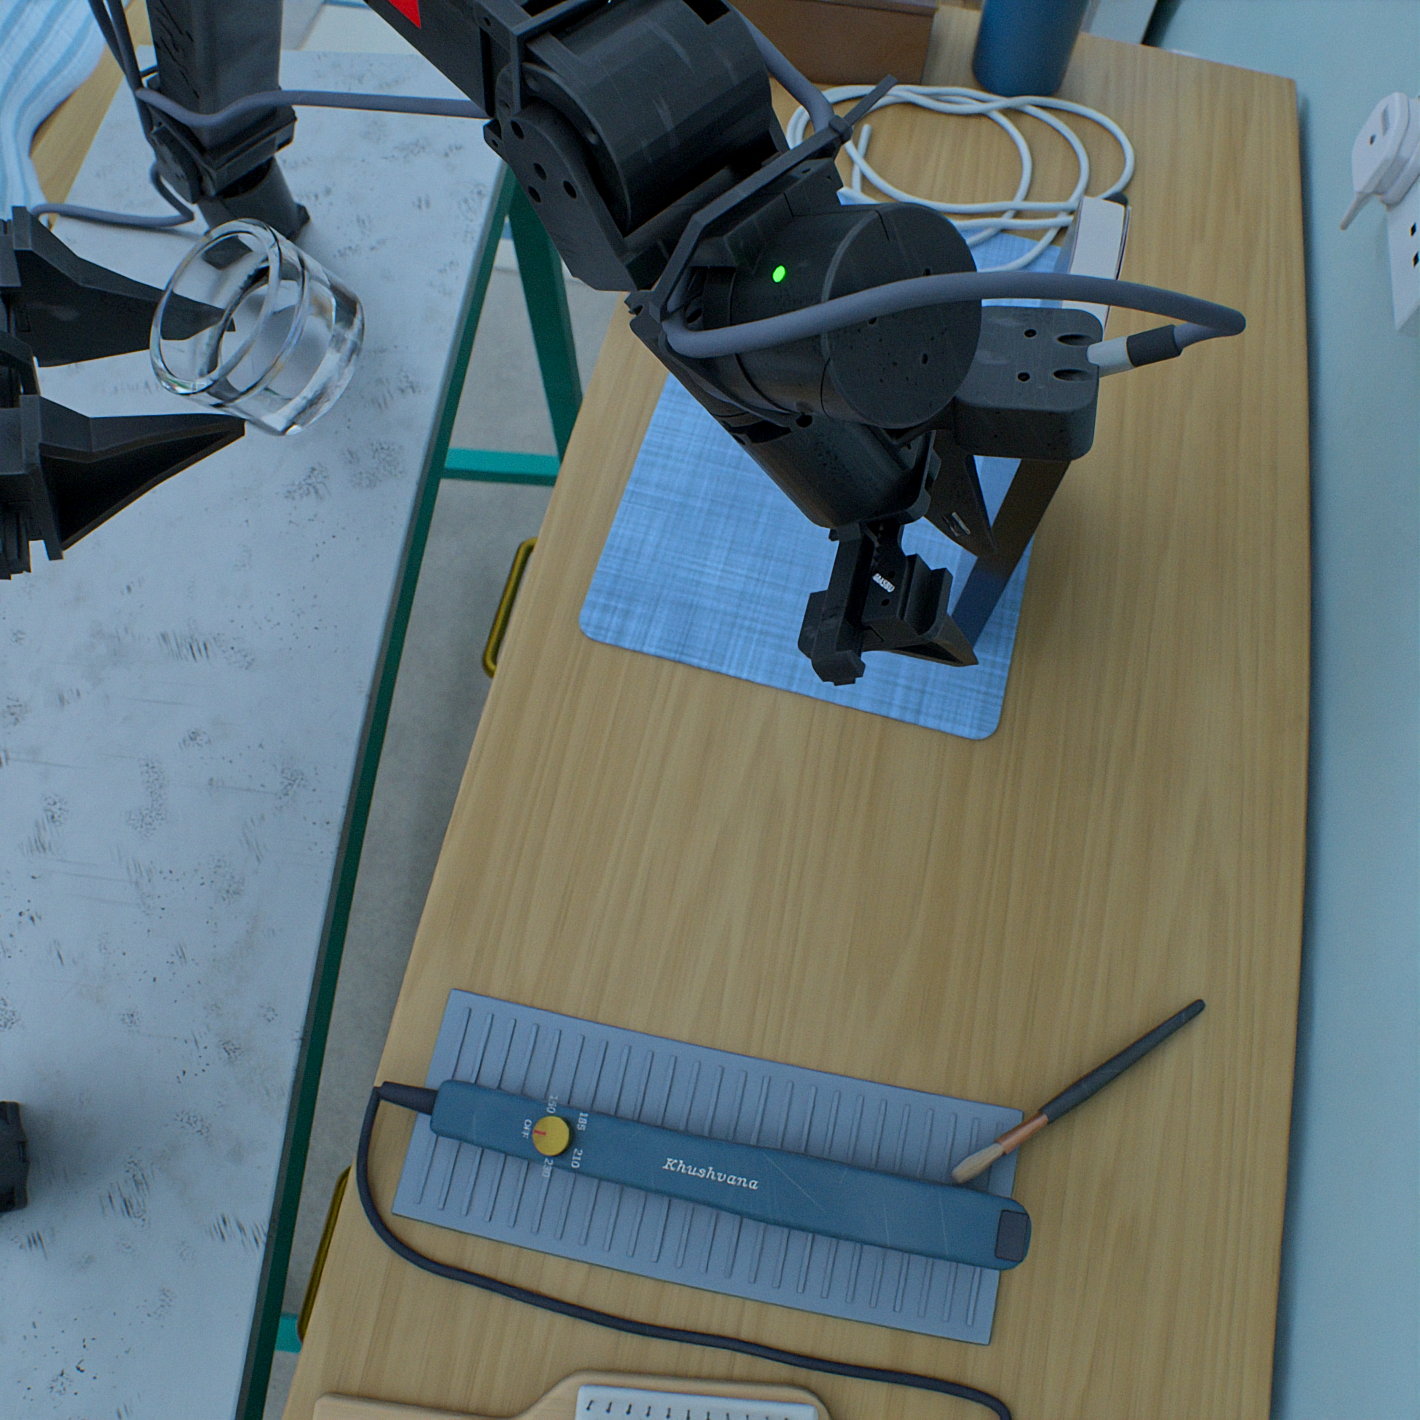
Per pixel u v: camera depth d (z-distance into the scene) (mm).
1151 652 647
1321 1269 514
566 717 620
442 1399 493
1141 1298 519
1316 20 857
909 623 392
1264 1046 566
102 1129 526
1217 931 587
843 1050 560
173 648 623
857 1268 518
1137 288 291
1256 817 612
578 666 631
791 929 582
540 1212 523
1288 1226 555
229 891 573
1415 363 607
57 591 634
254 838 584
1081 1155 544
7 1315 493
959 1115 547
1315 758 649
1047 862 599
